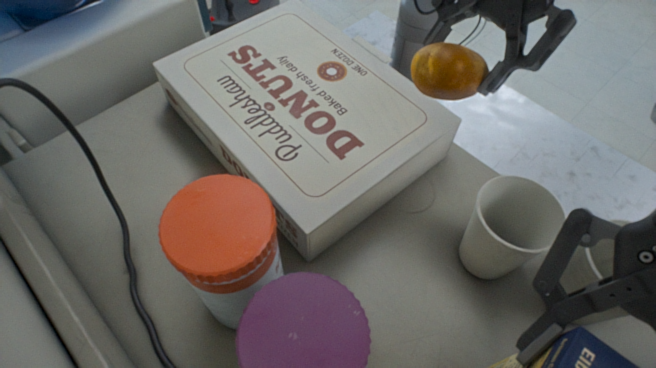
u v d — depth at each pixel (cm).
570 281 40.7
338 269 47.7
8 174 54.4
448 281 47.0
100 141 57.8
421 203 52.8
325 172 46.2
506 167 79.8
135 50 63.8
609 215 74.1
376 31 103.0
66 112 62.1
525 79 197.8
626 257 23.4
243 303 36.0
